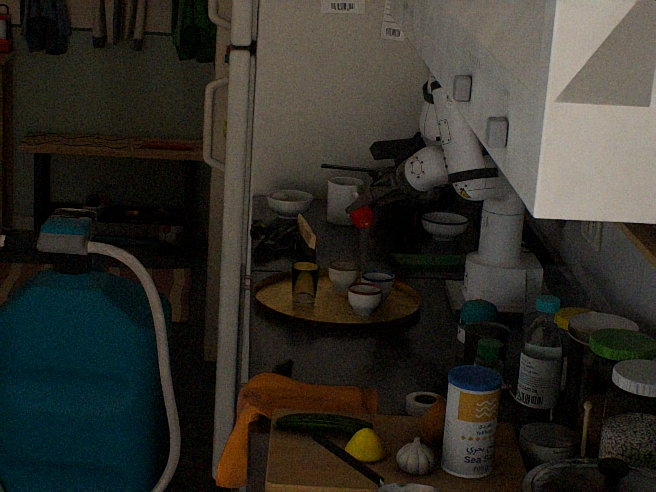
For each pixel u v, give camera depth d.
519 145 0.827
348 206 2.922
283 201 3.124
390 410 2.144
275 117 3.334
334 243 3.000
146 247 5.939
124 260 3.286
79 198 6.024
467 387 1.845
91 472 3.491
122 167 5.994
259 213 3.196
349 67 3.308
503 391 2.237
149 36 5.837
